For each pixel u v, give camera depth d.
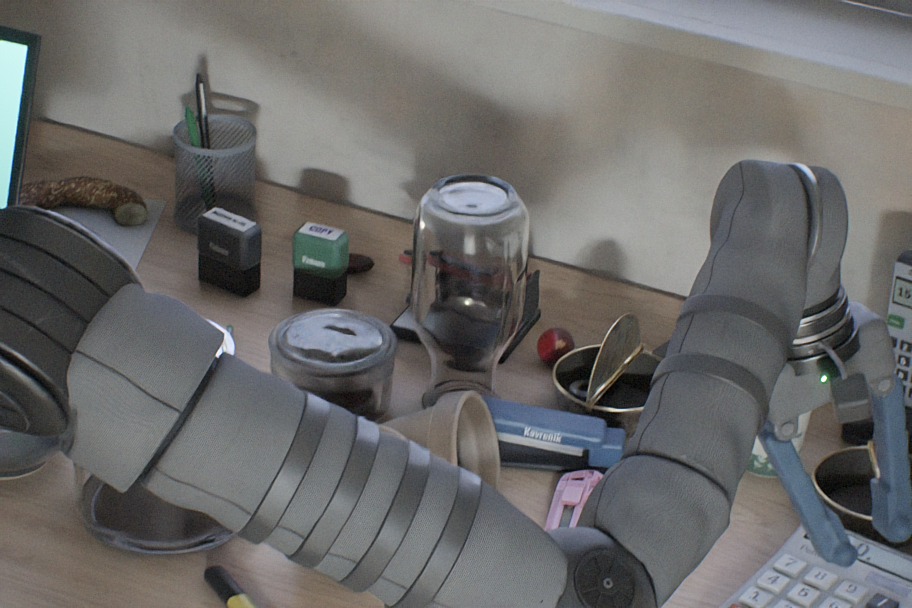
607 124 2.548
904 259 2.307
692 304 1.733
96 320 1.519
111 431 1.518
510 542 1.568
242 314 2.518
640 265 2.601
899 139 2.412
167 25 2.742
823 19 2.464
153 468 1.539
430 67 2.614
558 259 2.643
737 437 1.680
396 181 2.693
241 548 2.190
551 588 1.570
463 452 2.262
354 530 1.549
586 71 2.534
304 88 2.696
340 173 2.722
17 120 2.519
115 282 1.531
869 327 1.827
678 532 1.626
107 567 2.159
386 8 2.608
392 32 2.617
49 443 2.228
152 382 1.515
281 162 2.751
